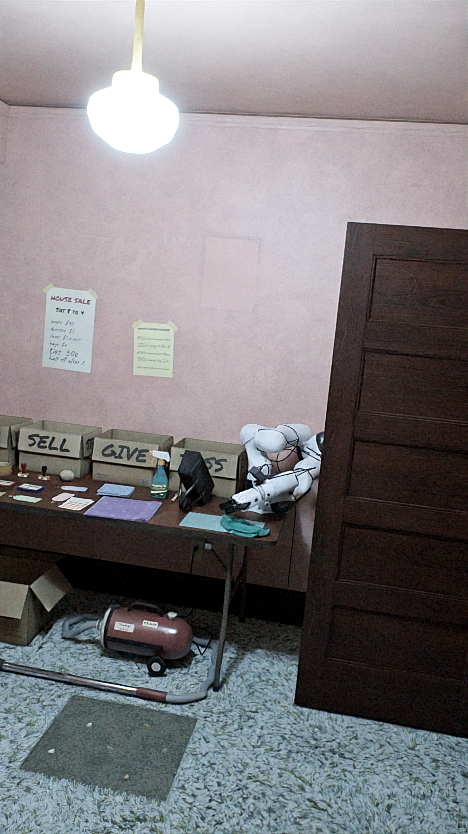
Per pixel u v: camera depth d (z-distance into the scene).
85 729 2.564
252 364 3.396
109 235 3.432
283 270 3.298
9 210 3.510
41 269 3.526
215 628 3.454
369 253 2.503
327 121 3.133
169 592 3.647
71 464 3.331
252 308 3.353
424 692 2.717
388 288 2.521
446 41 2.181
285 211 3.254
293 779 2.402
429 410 2.560
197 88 2.904
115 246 3.435
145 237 3.399
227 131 3.248
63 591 3.266
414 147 3.105
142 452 3.244
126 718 2.651
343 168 3.176
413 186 3.131
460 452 2.562
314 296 3.289
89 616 3.399
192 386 3.470
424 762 2.565
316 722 2.741
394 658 2.731
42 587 3.140
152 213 3.375
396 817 2.268
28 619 3.091
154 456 3.093
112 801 2.220
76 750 2.443
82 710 2.677
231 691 2.904
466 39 2.152
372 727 2.738
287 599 3.529
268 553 3.529
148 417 3.539
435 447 2.568
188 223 3.349
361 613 2.729
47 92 3.167
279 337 3.350
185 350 3.449
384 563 2.680
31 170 3.456
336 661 2.771
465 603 2.632
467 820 2.278
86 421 3.607
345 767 2.486
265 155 3.232
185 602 3.639
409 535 2.645
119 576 3.688
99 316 3.506
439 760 2.584
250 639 3.359
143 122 1.608
